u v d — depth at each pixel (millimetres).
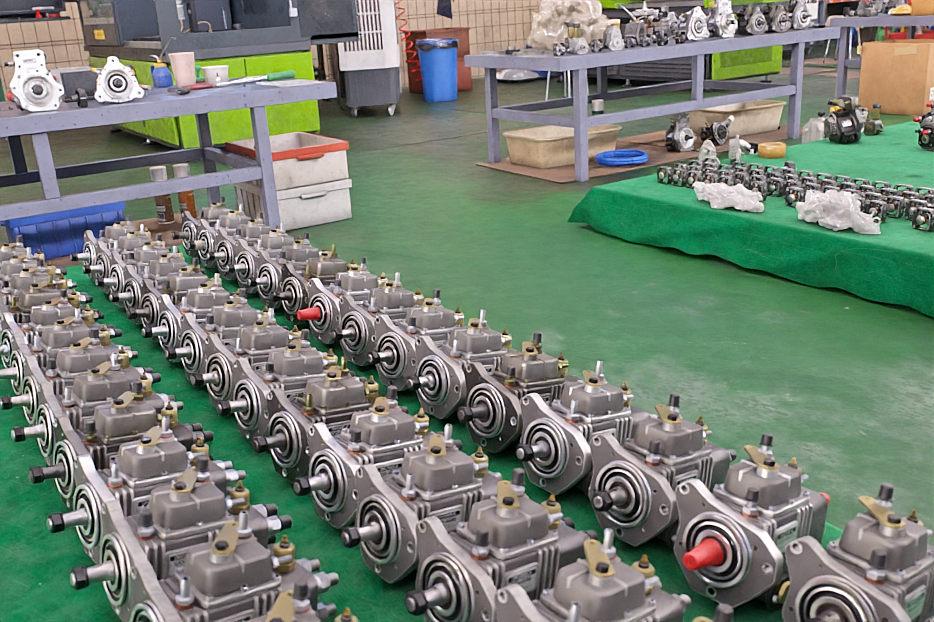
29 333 1717
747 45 4412
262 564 931
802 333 2173
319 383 1326
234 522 976
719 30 4420
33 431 1363
